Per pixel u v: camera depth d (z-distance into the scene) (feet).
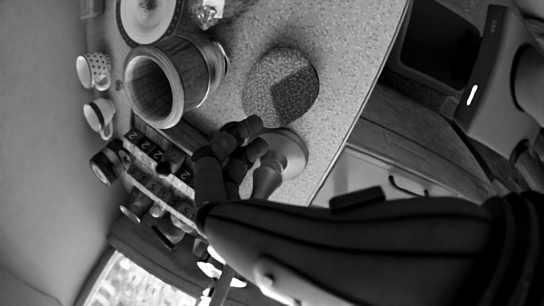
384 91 2.369
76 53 0.733
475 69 0.748
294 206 0.170
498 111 0.667
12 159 0.400
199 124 0.931
